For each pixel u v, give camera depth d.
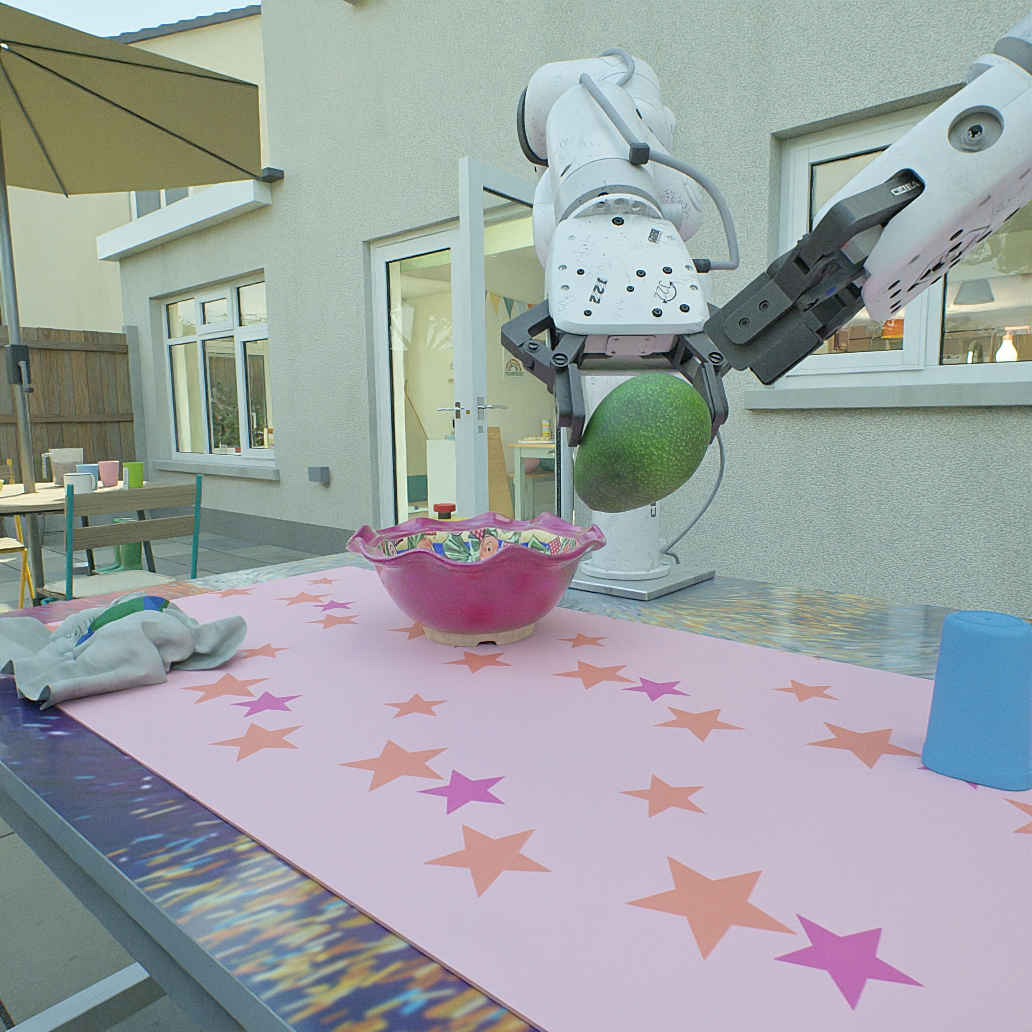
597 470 0.442
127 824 0.451
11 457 6.591
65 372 6.848
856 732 0.560
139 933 0.424
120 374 7.192
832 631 0.825
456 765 0.515
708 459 3.390
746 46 3.084
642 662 0.722
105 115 3.036
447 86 4.216
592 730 0.569
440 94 4.258
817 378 3.141
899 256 0.343
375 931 0.355
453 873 0.394
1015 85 0.325
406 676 0.692
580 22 3.597
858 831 0.428
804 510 3.124
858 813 0.447
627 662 0.723
